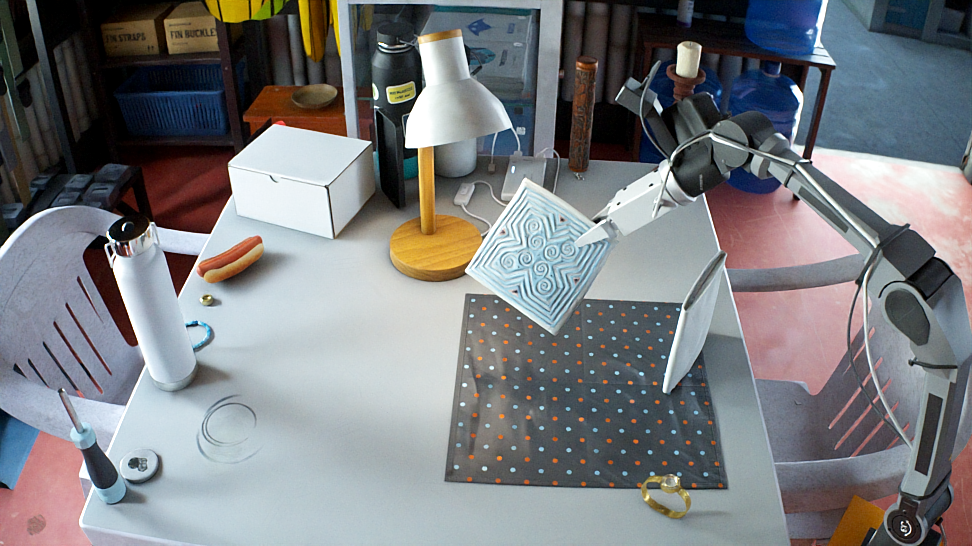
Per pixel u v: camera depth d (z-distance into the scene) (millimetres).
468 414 1042
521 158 1515
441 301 1215
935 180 2984
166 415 1016
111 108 2752
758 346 2194
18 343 1176
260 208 1348
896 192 2884
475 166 1507
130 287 924
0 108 1859
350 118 1586
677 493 949
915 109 3520
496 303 1213
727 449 1003
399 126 1293
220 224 1360
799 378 2097
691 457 991
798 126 3258
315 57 1971
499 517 920
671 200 950
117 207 2377
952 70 4022
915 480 798
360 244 1321
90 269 2386
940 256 2565
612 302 1222
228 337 1140
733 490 951
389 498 935
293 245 1315
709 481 961
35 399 1086
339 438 1004
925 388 757
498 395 1069
